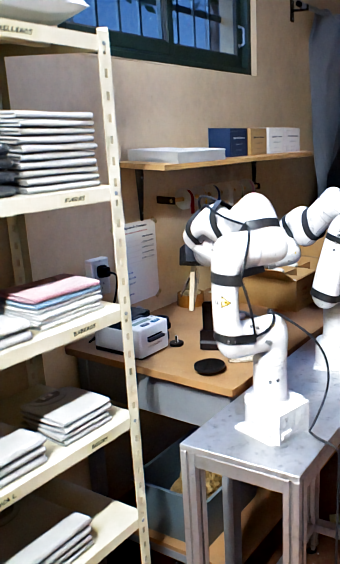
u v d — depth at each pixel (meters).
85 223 1.845
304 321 2.094
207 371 1.614
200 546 1.365
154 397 1.754
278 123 2.849
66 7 1.223
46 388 1.703
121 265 1.462
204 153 1.970
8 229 1.579
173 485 2.011
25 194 1.210
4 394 1.662
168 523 1.905
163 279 2.224
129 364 1.511
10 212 1.148
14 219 1.591
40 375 1.723
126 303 1.472
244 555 1.849
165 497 1.867
